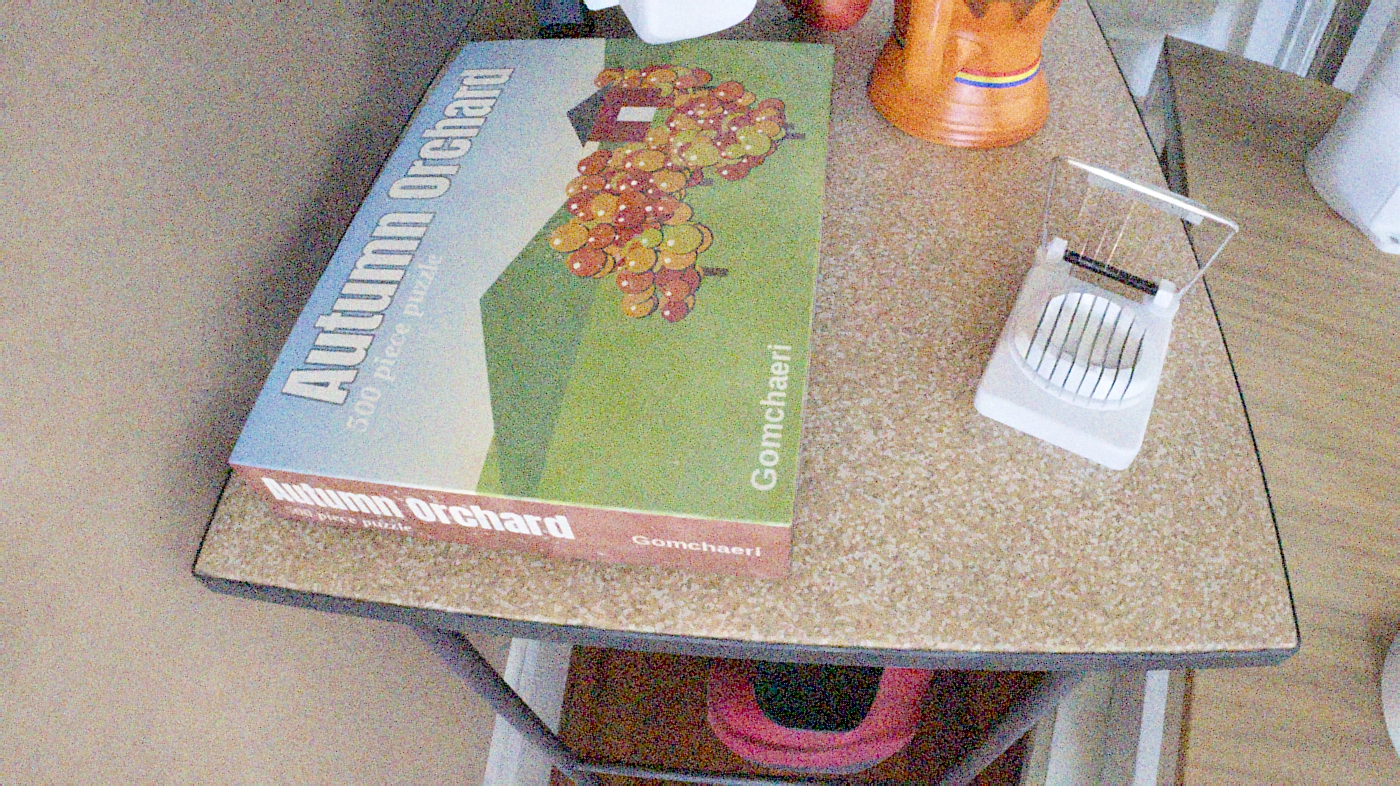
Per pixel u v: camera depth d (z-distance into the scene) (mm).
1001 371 362
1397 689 424
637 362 318
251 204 394
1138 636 303
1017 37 424
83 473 285
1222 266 658
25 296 248
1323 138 725
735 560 303
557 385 312
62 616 270
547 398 309
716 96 418
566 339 325
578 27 483
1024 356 362
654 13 234
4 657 241
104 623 295
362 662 539
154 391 331
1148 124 968
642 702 1002
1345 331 614
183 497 354
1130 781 696
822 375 380
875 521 337
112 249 294
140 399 321
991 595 316
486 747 784
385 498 300
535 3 464
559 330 328
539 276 346
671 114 410
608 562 330
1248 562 318
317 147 451
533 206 372
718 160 387
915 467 351
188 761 345
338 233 488
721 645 311
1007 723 548
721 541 291
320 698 481
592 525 294
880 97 489
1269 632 299
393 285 347
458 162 395
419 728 630
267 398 313
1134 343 355
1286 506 522
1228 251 669
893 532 334
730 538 289
